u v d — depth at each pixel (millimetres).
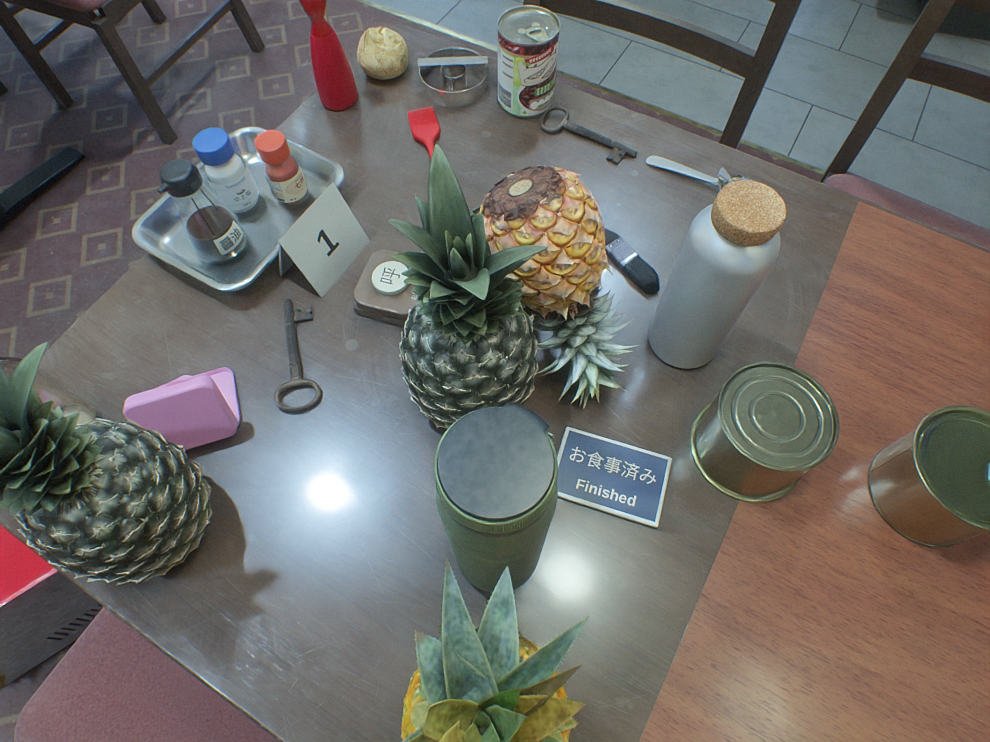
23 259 1608
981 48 1982
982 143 1779
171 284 690
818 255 702
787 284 683
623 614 527
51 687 747
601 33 2017
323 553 553
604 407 617
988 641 512
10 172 1756
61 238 1639
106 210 1683
